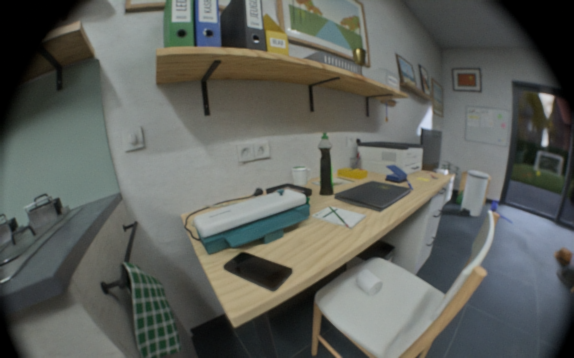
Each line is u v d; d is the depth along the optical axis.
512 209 2.069
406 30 1.398
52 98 0.321
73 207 0.492
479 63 1.728
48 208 0.346
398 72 1.467
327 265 0.416
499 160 2.083
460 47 1.841
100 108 0.462
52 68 0.269
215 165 0.824
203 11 0.383
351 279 0.753
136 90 0.527
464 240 1.586
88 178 0.509
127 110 0.534
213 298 1.011
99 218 0.352
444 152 2.888
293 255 0.461
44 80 0.268
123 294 0.357
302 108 0.995
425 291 0.622
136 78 0.509
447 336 0.786
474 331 0.746
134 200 0.653
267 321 0.423
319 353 0.872
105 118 0.492
